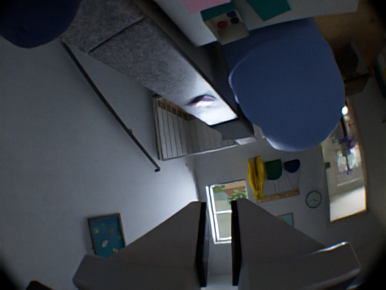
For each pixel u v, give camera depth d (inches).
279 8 15.35
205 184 126.44
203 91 29.08
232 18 17.84
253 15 17.64
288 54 21.32
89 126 61.01
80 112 58.40
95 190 57.29
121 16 13.13
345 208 167.79
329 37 61.78
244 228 2.20
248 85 25.33
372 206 79.17
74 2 8.70
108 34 14.74
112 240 56.70
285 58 21.46
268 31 22.73
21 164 36.50
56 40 51.11
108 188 62.54
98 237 52.18
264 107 24.00
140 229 70.80
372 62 78.12
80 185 52.55
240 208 2.56
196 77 24.83
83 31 13.49
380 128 83.21
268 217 2.29
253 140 76.36
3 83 33.49
